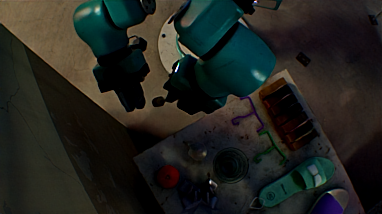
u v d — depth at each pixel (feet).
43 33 5.868
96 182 1.895
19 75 1.471
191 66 1.577
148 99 5.580
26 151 1.142
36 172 1.136
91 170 1.937
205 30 1.214
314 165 2.698
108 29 1.675
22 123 1.238
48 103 1.769
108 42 1.740
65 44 5.806
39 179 1.130
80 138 2.097
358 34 5.823
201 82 1.475
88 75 5.677
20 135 1.158
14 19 5.962
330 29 5.834
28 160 1.119
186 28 1.223
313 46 5.759
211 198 2.808
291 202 2.820
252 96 3.011
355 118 5.488
